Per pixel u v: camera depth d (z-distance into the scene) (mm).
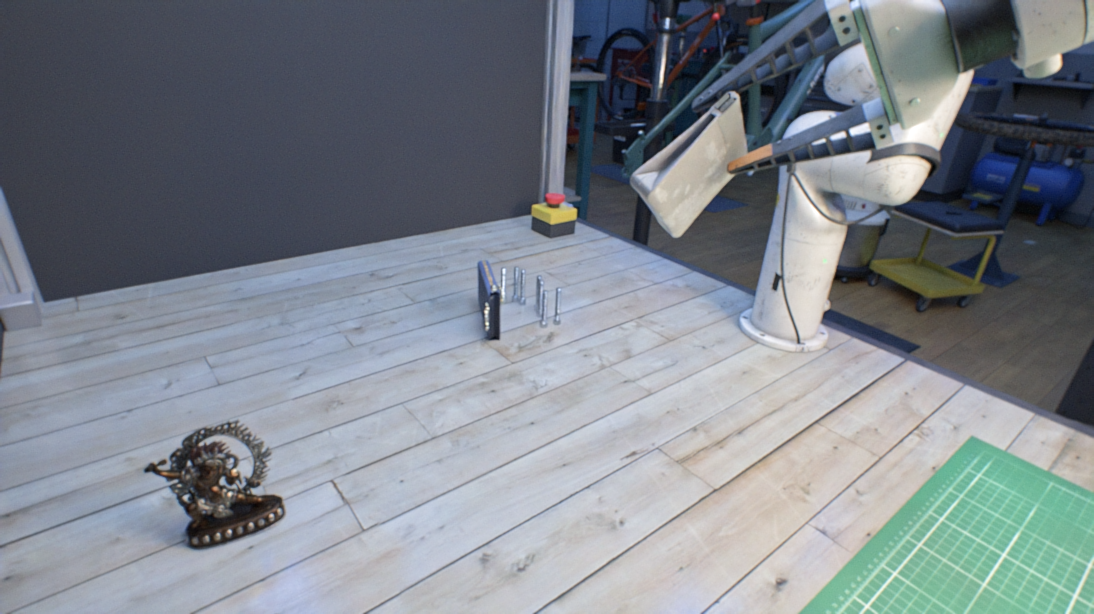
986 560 495
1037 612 451
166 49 802
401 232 1135
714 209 4114
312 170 985
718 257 3244
